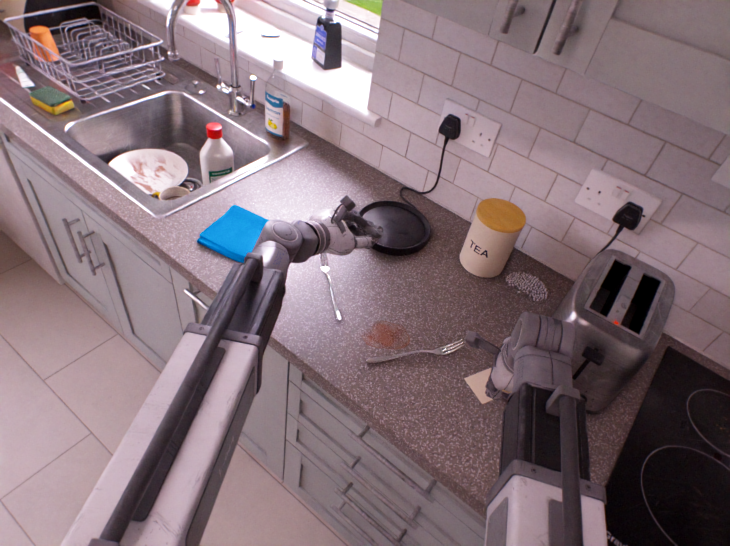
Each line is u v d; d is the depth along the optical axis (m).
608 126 0.973
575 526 0.407
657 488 0.855
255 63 1.456
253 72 1.519
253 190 1.266
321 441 1.188
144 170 1.521
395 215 1.249
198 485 0.428
